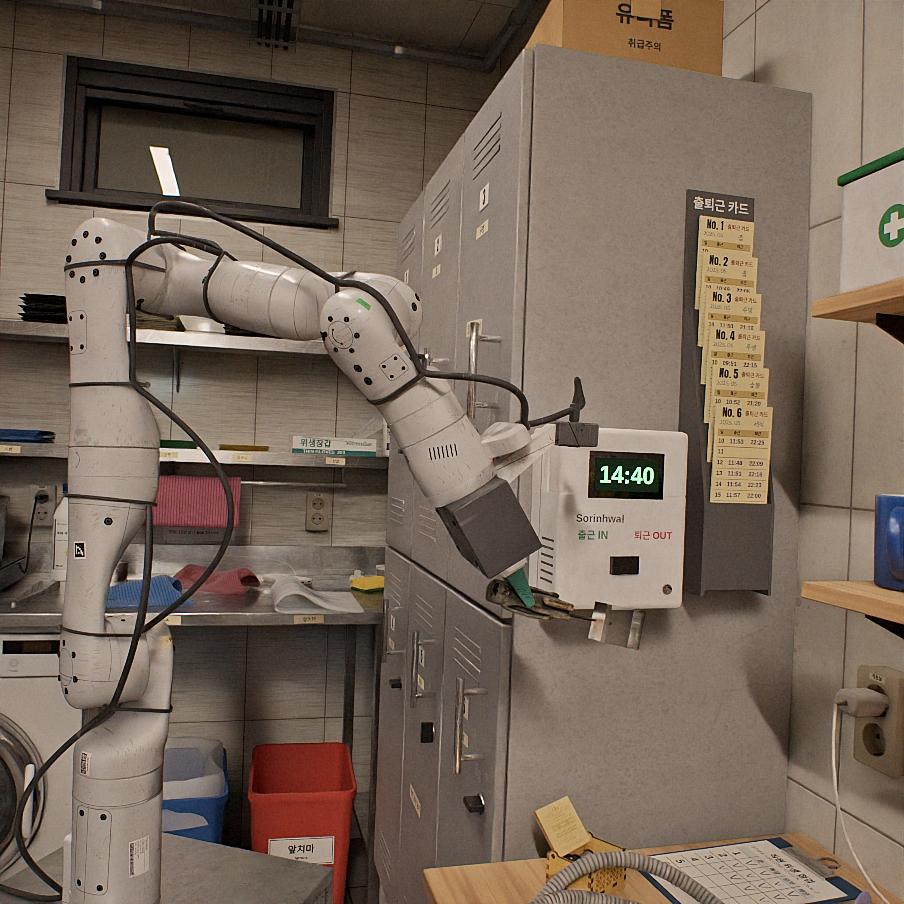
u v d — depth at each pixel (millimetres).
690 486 1088
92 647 810
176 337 2231
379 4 2434
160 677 855
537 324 1074
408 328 761
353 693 2570
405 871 1578
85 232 833
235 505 2303
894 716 943
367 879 2028
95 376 829
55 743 1876
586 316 1091
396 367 731
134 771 835
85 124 2509
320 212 2582
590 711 1096
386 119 2636
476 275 1248
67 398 2404
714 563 1059
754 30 1326
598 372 1096
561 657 1085
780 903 933
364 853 2527
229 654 2524
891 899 952
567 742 1088
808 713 1141
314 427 2585
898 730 938
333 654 2604
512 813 1070
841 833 1065
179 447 2289
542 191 1075
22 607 1869
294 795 2005
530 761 1075
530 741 1075
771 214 1161
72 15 2397
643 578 998
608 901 888
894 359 1014
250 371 2535
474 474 757
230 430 2521
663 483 1003
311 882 967
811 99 1178
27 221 2372
